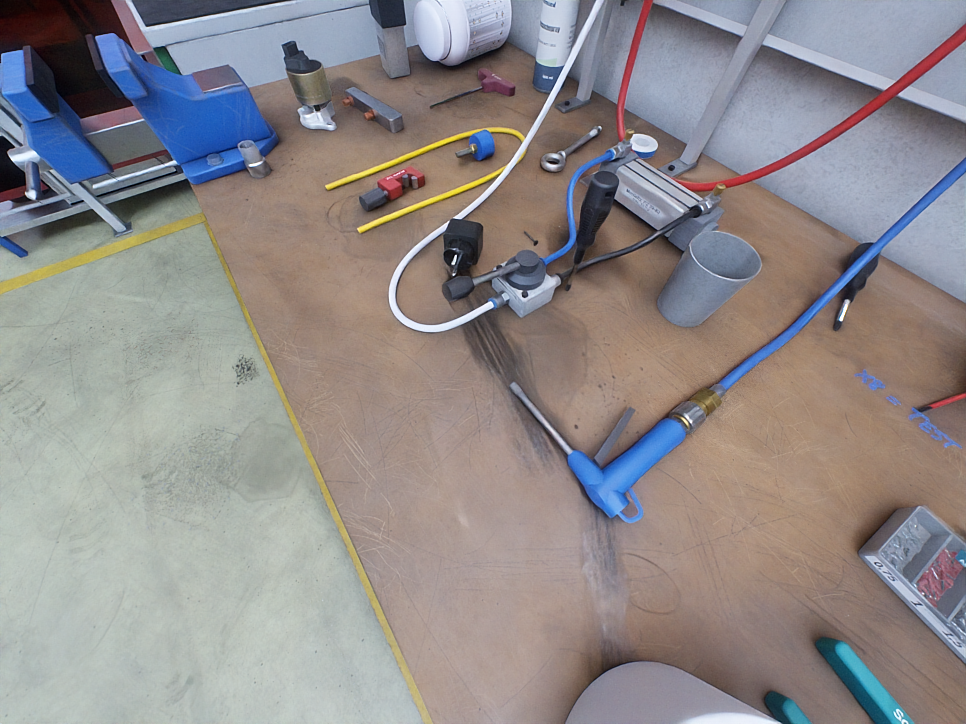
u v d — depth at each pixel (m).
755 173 0.483
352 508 0.316
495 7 0.714
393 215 0.510
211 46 0.680
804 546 0.306
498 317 0.427
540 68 0.690
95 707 0.887
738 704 0.190
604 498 0.300
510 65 0.785
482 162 0.593
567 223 0.517
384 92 0.712
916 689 0.259
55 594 1.005
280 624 0.978
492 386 0.380
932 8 0.352
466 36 0.701
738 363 0.399
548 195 0.550
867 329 0.426
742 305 0.443
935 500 0.327
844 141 0.484
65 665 0.927
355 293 0.443
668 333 0.419
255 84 0.757
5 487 1.148
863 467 0.341
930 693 0.258
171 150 0.529
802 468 0.340
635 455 0.320
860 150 0.476
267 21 0.700
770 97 0.525
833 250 0.496
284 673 0.926
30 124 0.437
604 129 0.652
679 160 0.594
